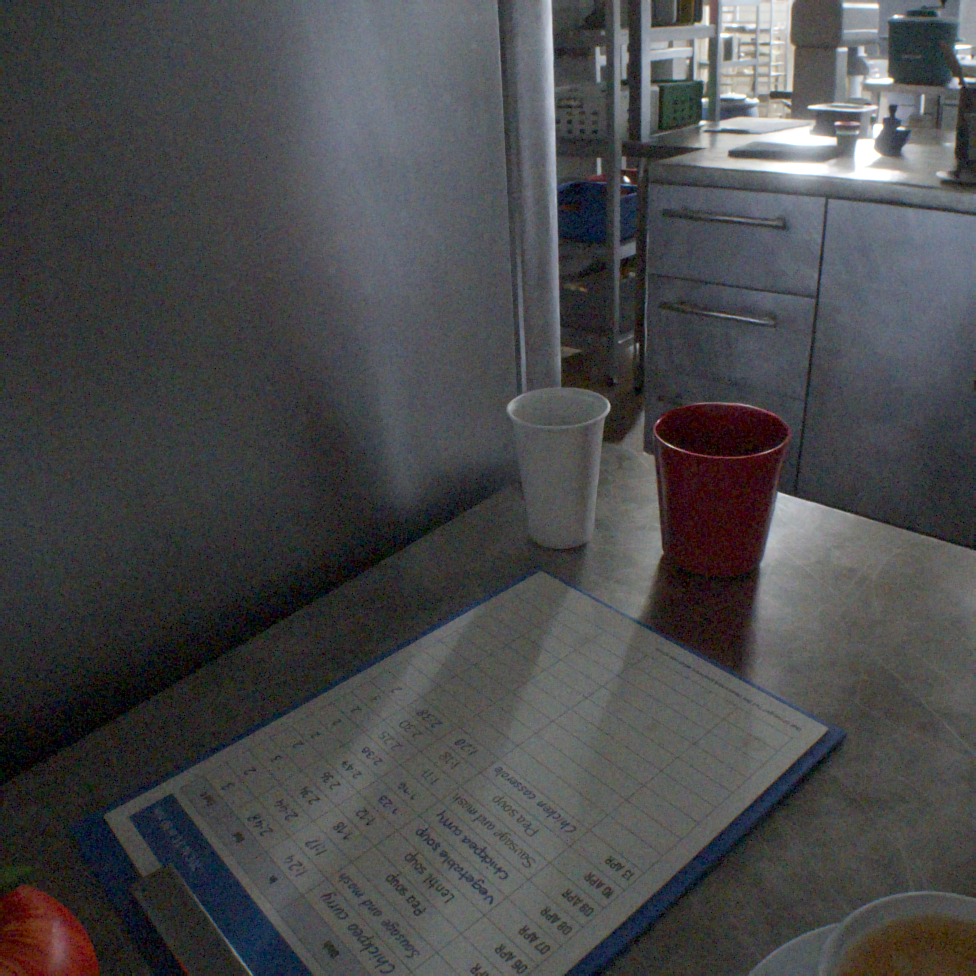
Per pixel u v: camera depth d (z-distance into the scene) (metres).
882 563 0.583
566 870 0.383
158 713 0.496
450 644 0.527
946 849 0.380
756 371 2.109
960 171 1.733
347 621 0.562
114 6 0.411
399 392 0.628
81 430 0.462
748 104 5.237
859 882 0.371
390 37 0.540
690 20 3.077
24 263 0.416
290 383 0.555
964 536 1.917
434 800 0.422
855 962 0.274
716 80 3.251
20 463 0.442
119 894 0.383
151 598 0.521
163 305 0.478
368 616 0.566
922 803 0.405
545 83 0.660
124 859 0.400
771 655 0.509
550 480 0.592
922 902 0.287
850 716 0.461
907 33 3.925
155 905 0.367
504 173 0.649
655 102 3.075
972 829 0.388
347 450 0.606
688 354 2.217
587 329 3.346
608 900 0.368
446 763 0.443
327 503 0.605
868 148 2.158
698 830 0.397
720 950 0.348
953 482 1.889
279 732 0.469
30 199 0.410
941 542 0.601
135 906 0.377
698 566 0.576
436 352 0.645
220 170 0.481
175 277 0.478
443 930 0.360
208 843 0.406
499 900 0.371
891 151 2.092
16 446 0.438
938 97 5.821
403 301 0.608
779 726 0.451
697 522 0.558
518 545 0.631
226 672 0.525
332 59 0.514
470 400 0.688
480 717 0.470
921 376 1.851
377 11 0.528
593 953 0.348
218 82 0.465
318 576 0.617
